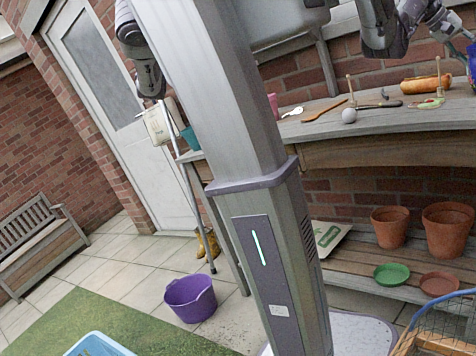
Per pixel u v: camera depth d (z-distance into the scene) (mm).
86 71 2219
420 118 562
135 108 2541
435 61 693
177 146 1619
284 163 494
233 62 373
